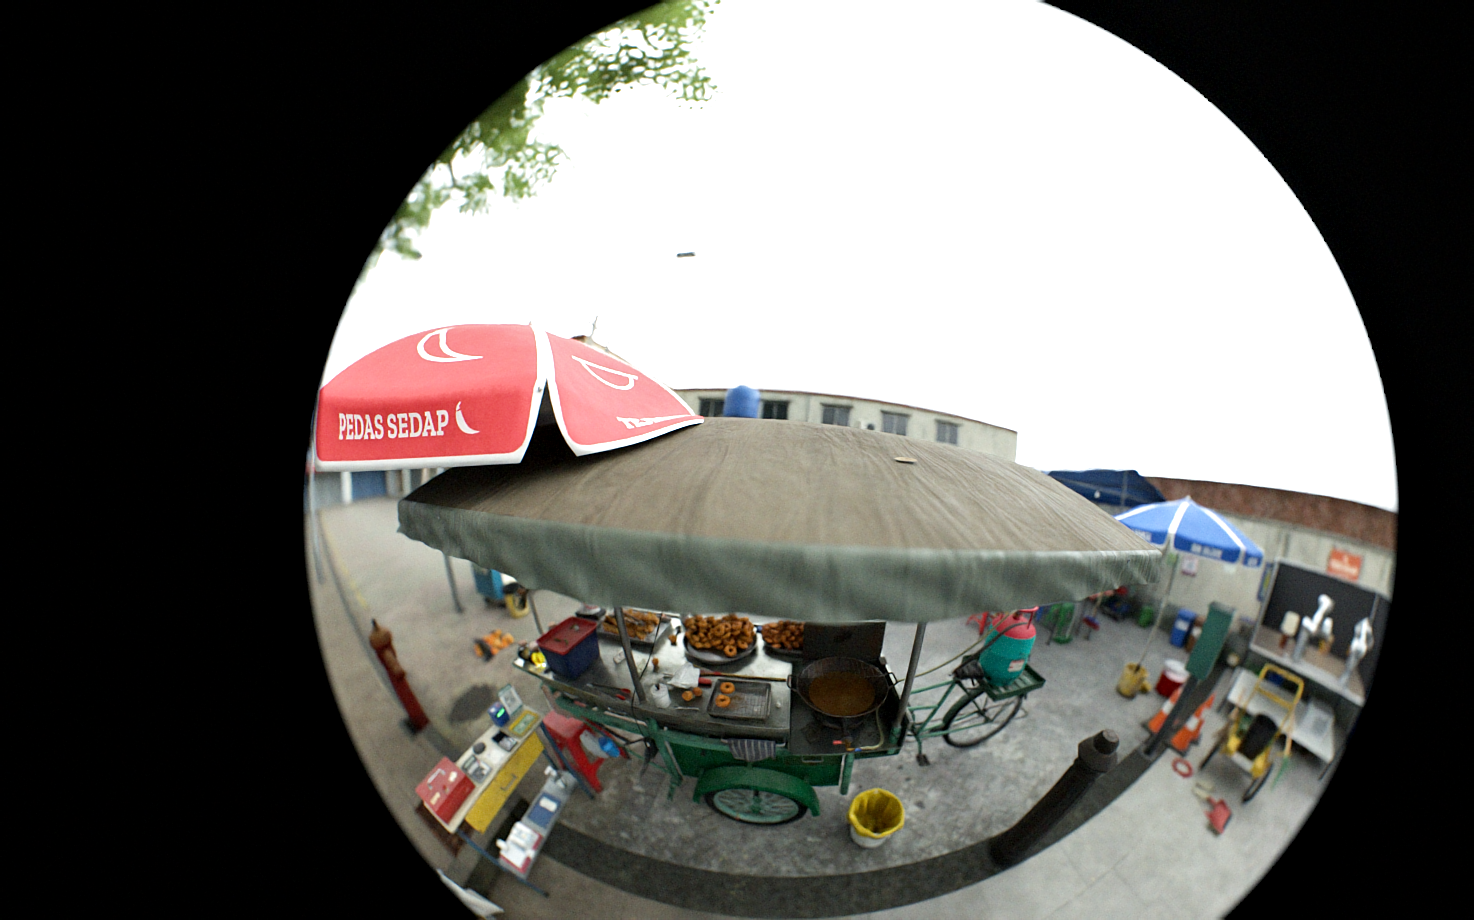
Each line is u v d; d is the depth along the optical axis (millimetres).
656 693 848
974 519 587
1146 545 631
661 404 992
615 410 668
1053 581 493
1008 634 1420
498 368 292
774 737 998
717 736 1003
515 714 550
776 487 586
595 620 1326
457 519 261
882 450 923
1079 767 639
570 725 863
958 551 461
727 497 510
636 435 678
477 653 1087
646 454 670
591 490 459
